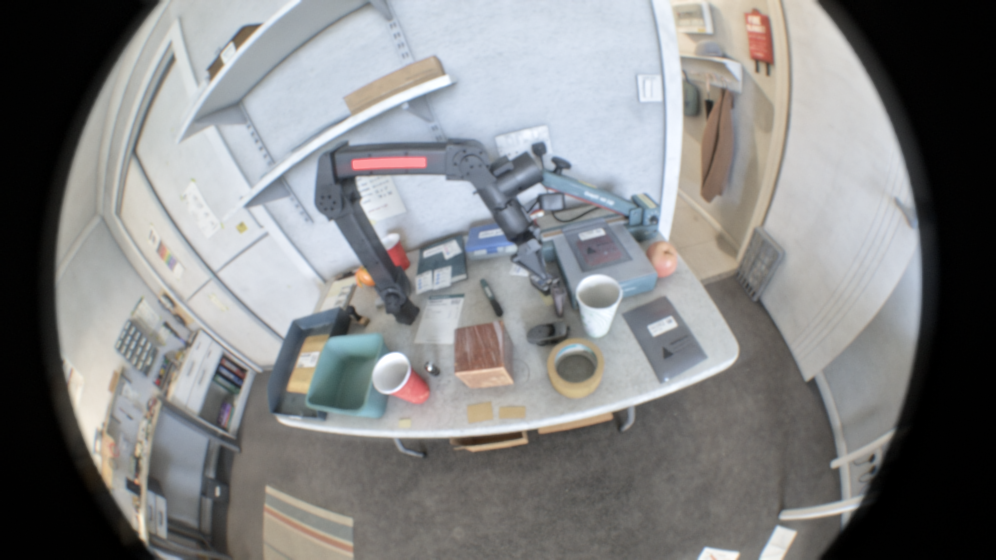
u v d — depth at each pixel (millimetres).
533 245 402
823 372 450
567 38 431
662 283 499
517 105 576
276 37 240
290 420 506
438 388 490
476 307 613
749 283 994
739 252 1140
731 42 500
